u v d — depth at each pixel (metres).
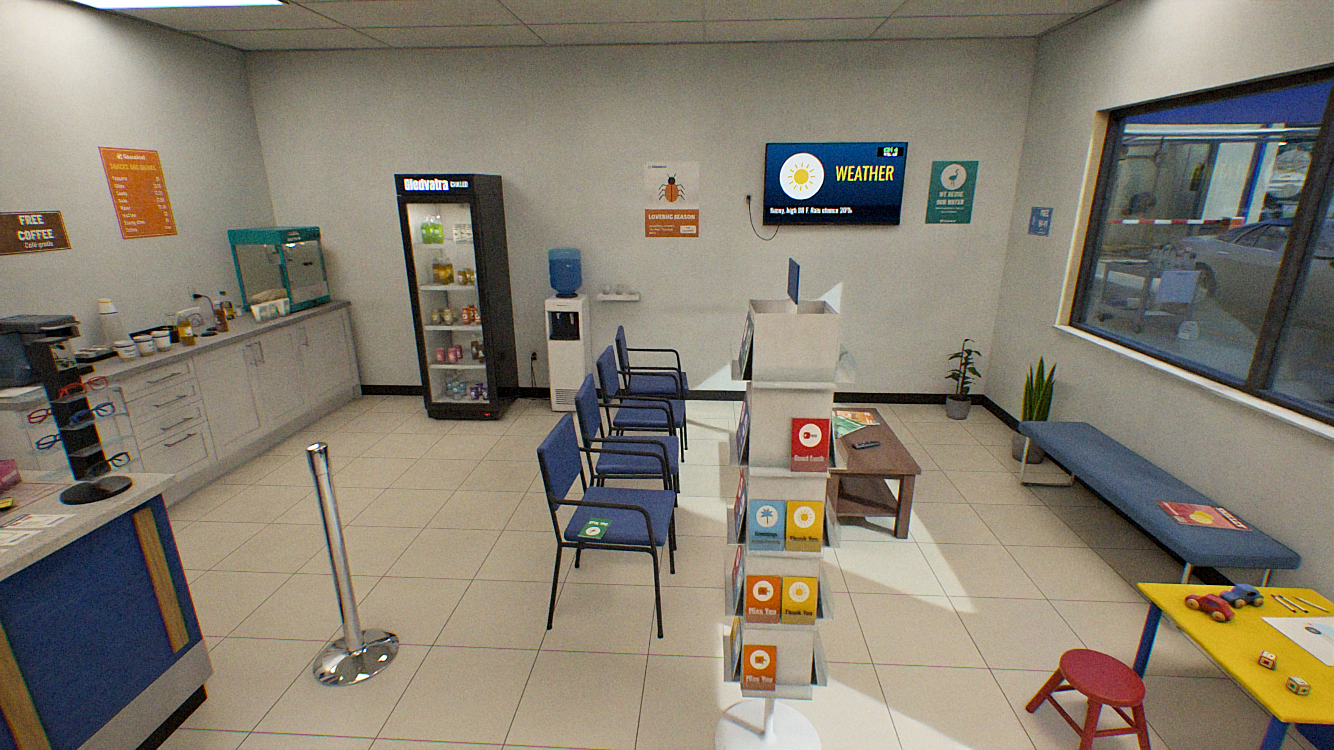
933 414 5.185
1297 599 2.128
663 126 4.876
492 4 3.682
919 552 3.219
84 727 1.822
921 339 5.264
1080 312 4.194
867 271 5.120
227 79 4.746
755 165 4.922
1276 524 2.593
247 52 4.898
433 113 4.952
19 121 3.326
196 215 4.479
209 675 2.276
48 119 3.472
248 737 2.143
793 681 1.892
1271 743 1.728
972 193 4.884
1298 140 21.521
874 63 4.651
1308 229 2.594
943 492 3.853
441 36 4.442
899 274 5.111
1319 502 2.412
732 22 4.098
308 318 4.801
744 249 5.127
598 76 4.795
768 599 1.790
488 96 4.888
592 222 5.136
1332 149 2.498
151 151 4.110
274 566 3.119
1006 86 4.643
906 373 5.363
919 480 4.013
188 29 4.225
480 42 4.627
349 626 2.432
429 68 4.852
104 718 1.883
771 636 1.846
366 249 5.322
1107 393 3.704
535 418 5.127
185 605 2.170
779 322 1.556
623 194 5.052
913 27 4.242
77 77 3.626
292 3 3.632
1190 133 10.976
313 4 3.669
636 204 5.070
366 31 4.295
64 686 1.764
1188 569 2.540
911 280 5.120
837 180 4.848
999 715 2.221
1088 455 3.336
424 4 3.677
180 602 2.149
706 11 3.843
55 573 1.735
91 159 3.715
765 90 4.753
